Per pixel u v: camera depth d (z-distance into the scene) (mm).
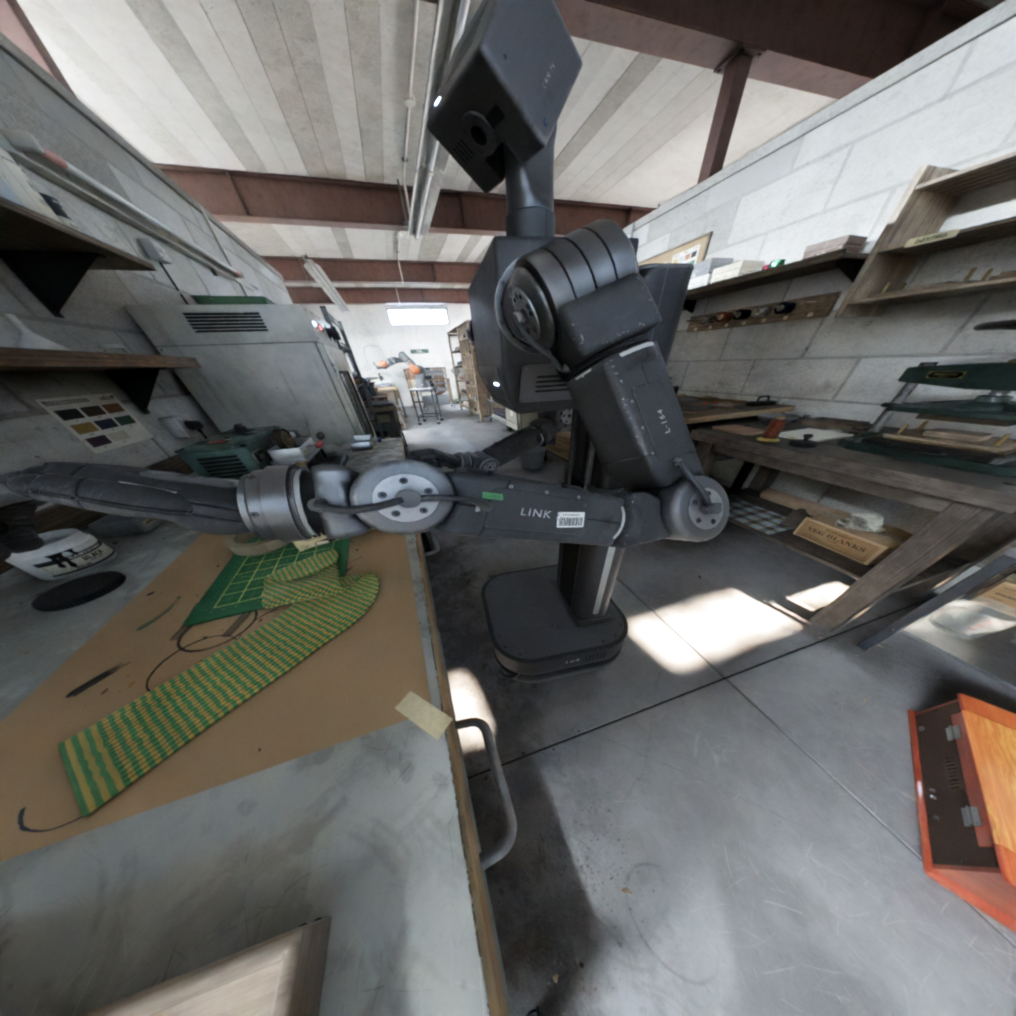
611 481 591
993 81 855
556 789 737
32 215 505
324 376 1094
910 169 1017
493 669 1033
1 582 446
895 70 983
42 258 635
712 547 1618
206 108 1797
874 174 1087
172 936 156
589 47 1558
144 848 185
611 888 595
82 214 845
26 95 789
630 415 277
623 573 1458
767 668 991
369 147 2180
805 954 521
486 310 402
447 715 247
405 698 261
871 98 1047
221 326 932
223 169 2329
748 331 1601
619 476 332
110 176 1001
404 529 193
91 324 771
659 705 902
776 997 488
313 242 3727
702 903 574
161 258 1074
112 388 772
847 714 856
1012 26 812
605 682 973
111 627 353
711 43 1295
